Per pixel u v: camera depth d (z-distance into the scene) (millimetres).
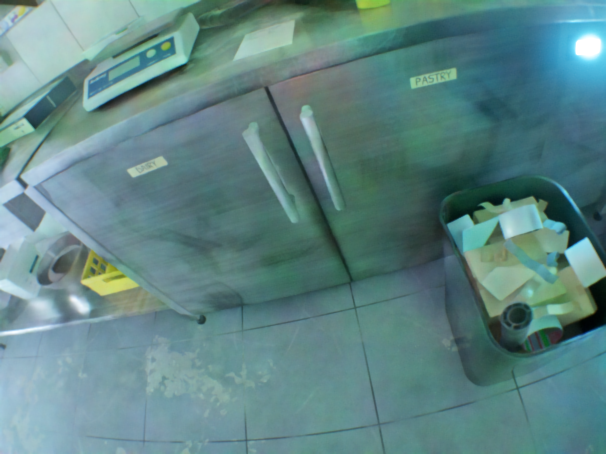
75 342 1389
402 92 553
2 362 1449
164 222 754
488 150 670
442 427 794
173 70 629
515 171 726
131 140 574
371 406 897
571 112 634
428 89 550
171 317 1326
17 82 1024
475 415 783
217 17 740
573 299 491
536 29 451
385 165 684
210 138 594
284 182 697
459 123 611
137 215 727
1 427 1147
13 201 697
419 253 957
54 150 584
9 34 859
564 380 742
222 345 1177
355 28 487
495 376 647
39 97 837
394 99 563
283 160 651
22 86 1043
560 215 630
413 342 986
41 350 1420
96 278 1140
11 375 1366
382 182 721
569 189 848
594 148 722
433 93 557
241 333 1189
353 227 833
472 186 755
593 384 693
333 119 588
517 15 427
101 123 570
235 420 979
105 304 1211
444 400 842
